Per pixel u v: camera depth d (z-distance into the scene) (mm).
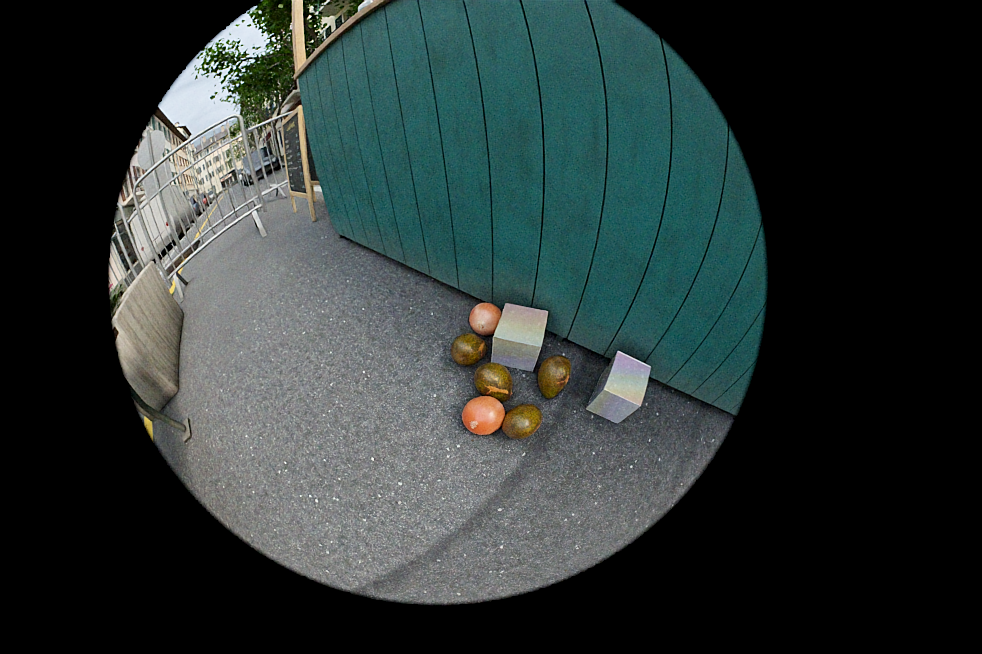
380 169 644
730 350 157
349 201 874
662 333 310
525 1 141
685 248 220
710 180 131
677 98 106
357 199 824
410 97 428
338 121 639
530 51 220
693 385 255
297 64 567
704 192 150
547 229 417
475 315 587
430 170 529
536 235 442
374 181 696
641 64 114
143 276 444
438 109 410
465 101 363
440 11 228
